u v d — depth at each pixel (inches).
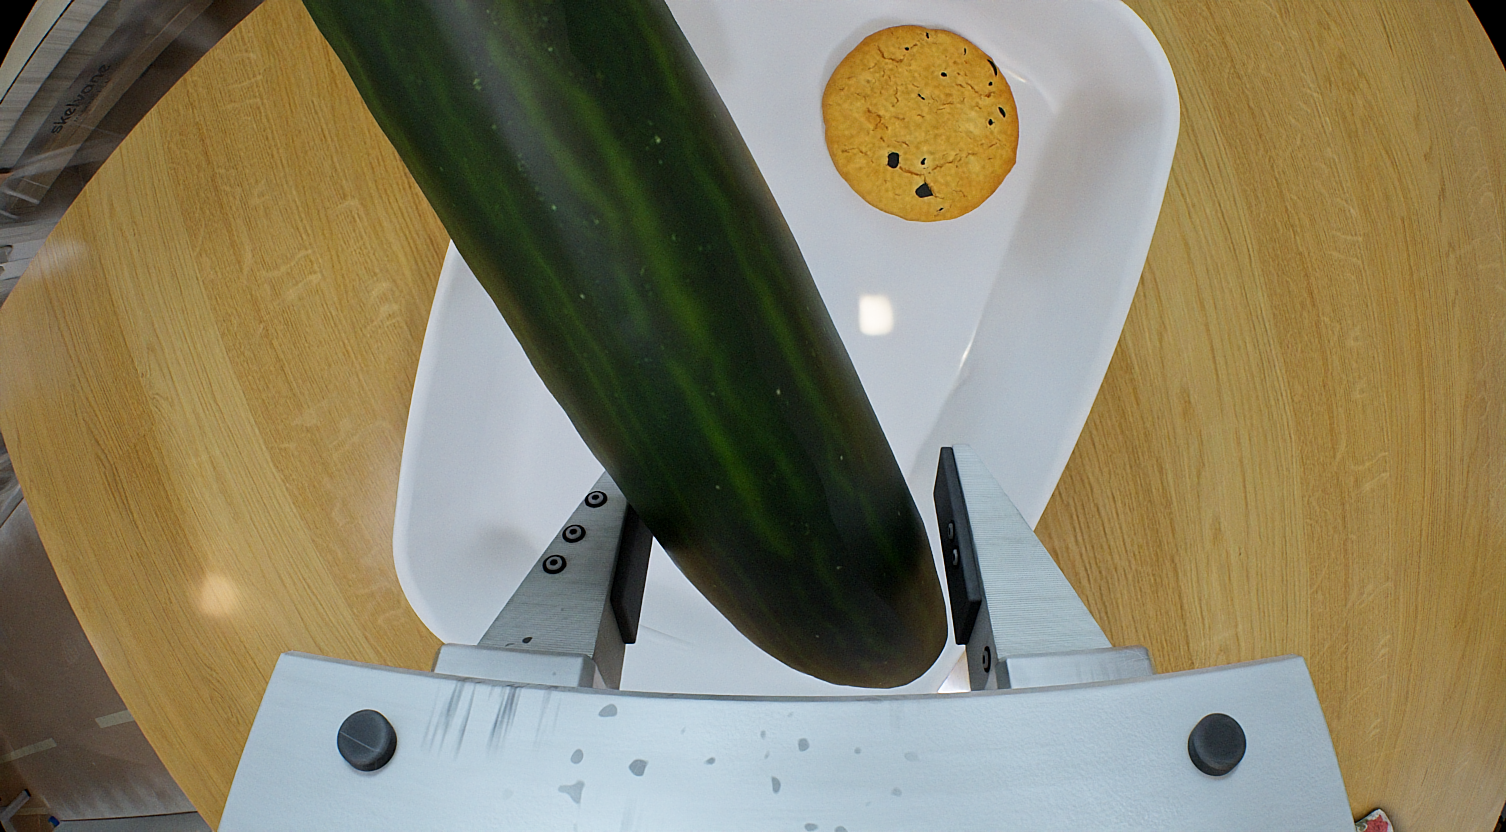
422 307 12.29
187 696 15.27
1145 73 8.70
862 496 3.96
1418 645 13.47
